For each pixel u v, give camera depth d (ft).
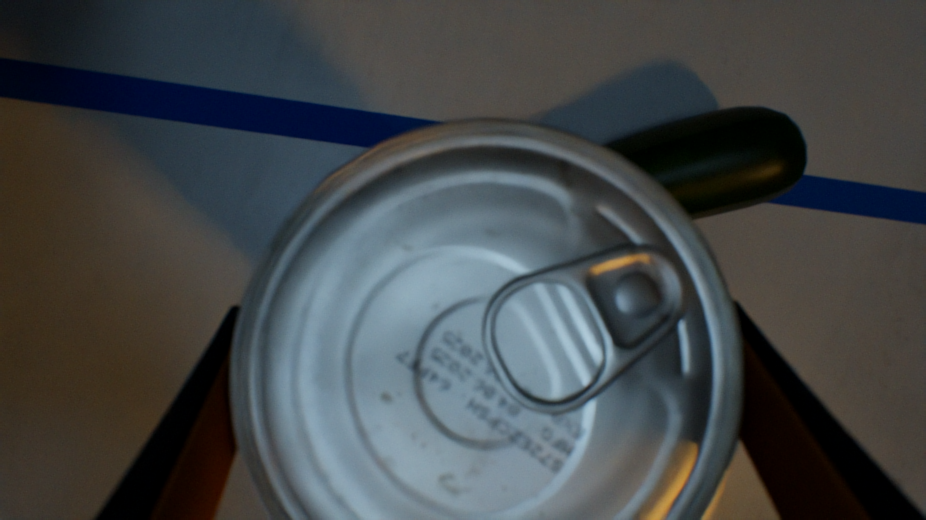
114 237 0.883
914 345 1.049
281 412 0.324
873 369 1.045
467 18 0.905
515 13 0.912
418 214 0.339
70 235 0.876
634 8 0.932
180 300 0.903
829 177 0.998
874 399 1.052
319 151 0.902
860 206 1.009
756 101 0.970
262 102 0.885
